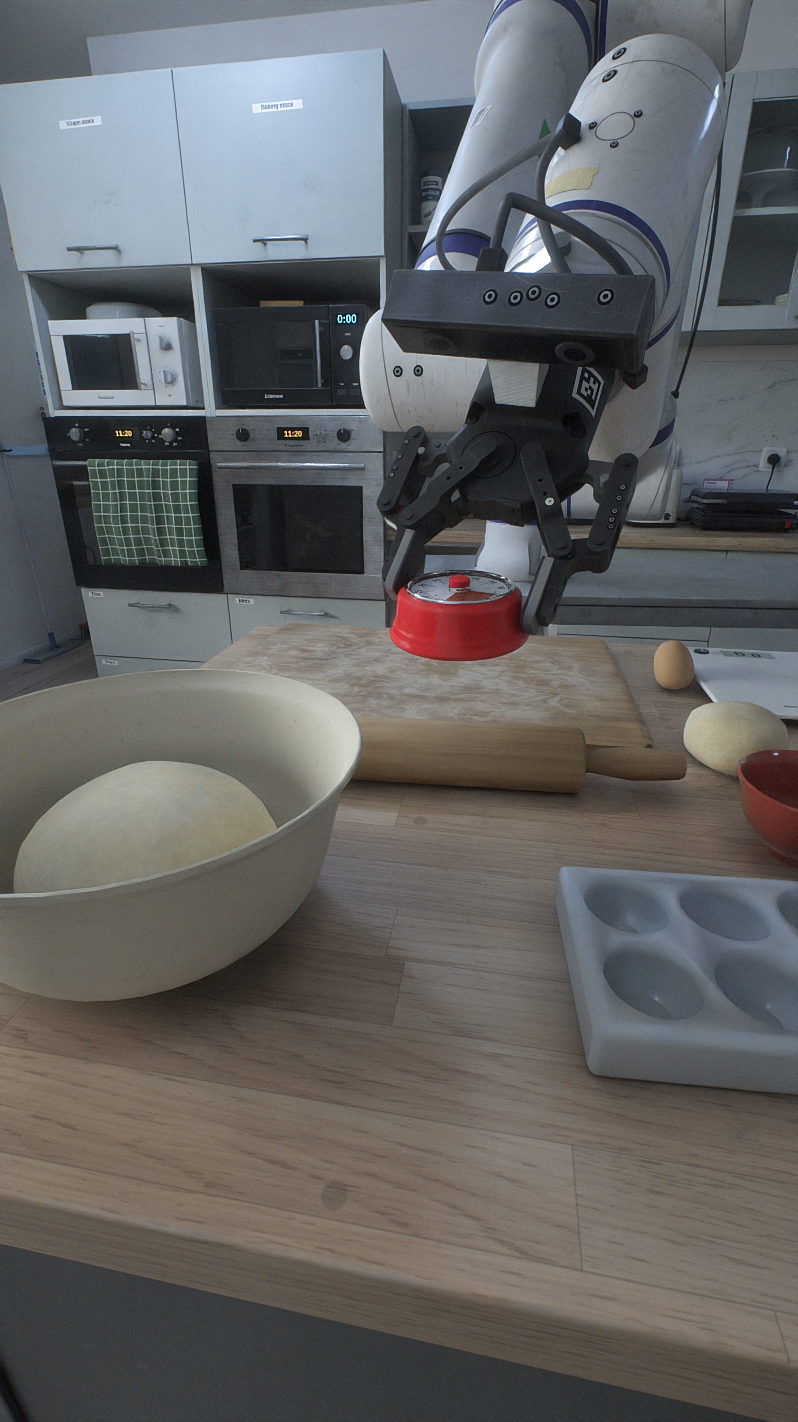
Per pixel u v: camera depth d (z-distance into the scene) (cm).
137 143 178.0
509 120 59.3
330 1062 28.3
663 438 104.5
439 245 45.4
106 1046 29.0
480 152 57.9
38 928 23.5
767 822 40.1
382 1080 27.5
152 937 25.1
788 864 41.7
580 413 33.4
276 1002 31.3
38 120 180.0
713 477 238.1
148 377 204.2
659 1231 22.2
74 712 40.5
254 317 191.9
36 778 38.8
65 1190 23.4
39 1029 29.8
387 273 183.7
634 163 33.6
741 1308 20.3
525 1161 24.4
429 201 198.3
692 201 35.9
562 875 36.3
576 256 32.4
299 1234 22.1
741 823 46.4
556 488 33.7
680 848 43.4
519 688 67.0
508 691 66.2
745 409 227.8
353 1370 30.7
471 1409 30.2
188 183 179.7
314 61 164.2
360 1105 26.4
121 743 42.4
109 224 187.2
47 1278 32.5
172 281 207.2
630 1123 25.8
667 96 34.5
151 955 25.7
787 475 233.6
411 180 200.0
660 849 43.3
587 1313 20.1
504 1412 29.8
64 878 29.4
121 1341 34.0
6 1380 39.0
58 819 31.8
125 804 31.8
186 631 236.0
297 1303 22.6
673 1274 21.1
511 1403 29.3
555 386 32.6
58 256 193.0
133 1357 34.5
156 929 24.9
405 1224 22.4
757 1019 29.8
